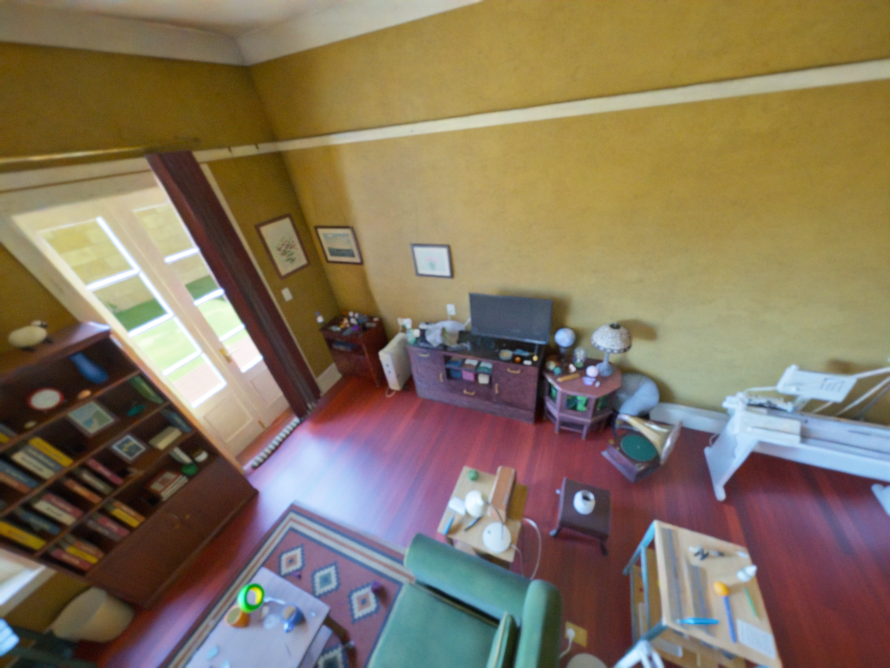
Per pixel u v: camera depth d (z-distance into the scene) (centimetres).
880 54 135.5
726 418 265.9
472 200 240.2
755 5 140.3
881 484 229.2
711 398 261.6
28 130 157.4
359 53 210.9
